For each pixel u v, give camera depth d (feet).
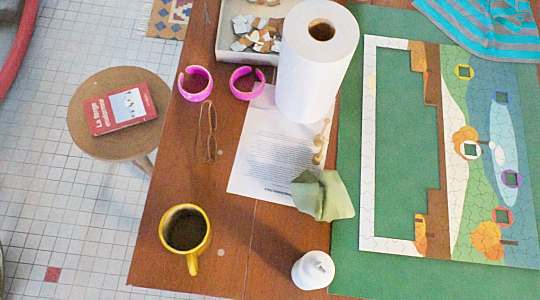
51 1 5.789
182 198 2.528
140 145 3.562
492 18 3.156
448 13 3.168
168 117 2.715
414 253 2.481
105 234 4.701
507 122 2.848
